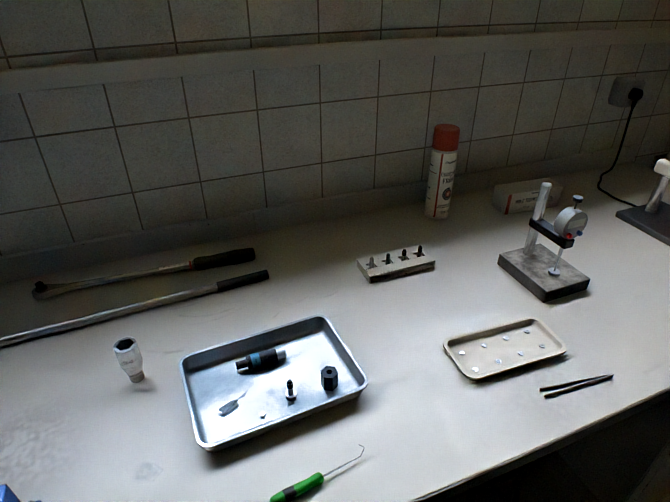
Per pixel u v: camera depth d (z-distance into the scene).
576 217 0.833
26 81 0.783
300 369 0.748
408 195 1.237
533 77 1.216
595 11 1.176
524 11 1.100
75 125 0.872
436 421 0.663
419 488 0.577
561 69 1.236
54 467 0.599
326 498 0.567
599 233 1.115
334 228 1.141
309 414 0.665
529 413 0.672
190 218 1.066
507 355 0.768
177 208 1.041
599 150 1.441
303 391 0.710
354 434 0.645
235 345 0.766
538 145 1.355
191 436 0.643
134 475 0.592
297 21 0.923
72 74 0.804
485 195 1.297
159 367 0.753
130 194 0.984
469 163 1.292
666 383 0.714
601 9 1.180
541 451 0.629
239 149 1.022
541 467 1.527
